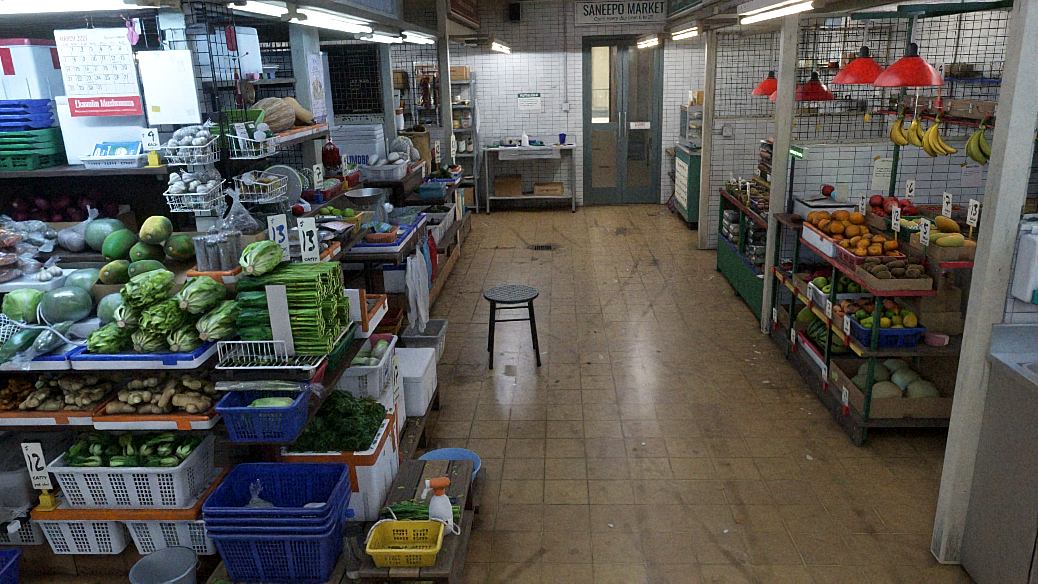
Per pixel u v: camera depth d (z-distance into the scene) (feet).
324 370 9.930
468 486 9.463
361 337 11.168
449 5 22.785
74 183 11.276
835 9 26.445
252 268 8.317
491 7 30.871
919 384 11.967
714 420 12.918
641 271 22.329
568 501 10.657
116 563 9.330
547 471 11.465
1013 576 7.930
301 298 8.386
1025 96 7.474
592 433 12.602
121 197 11.302
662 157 32.300
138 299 8.180
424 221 15.602
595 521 10.169
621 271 22.399
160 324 8.119
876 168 15.693
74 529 8.875
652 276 21.767
